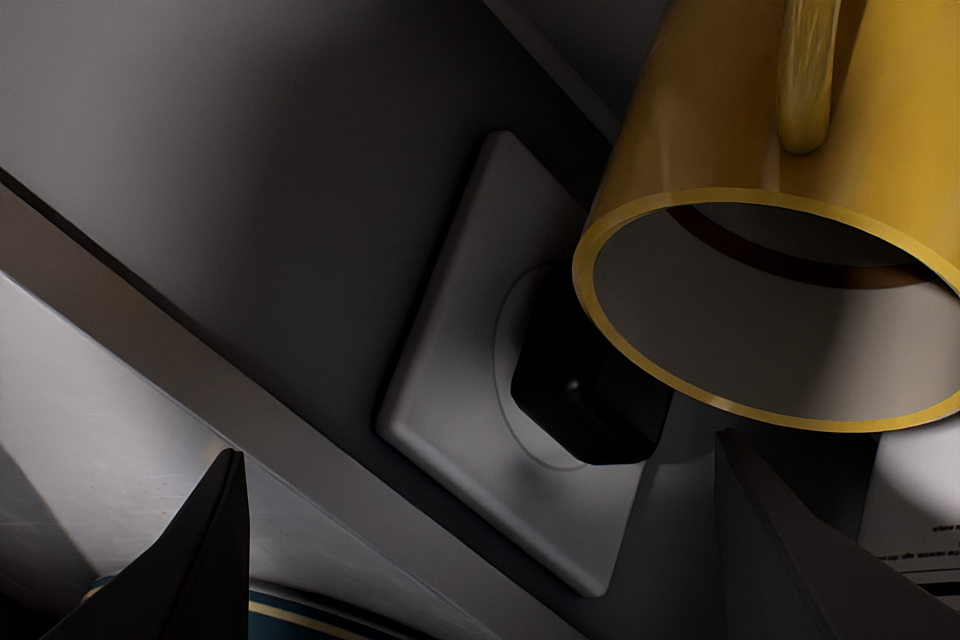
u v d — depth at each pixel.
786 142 0.273
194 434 0.322
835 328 0.343
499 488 0.371
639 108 0.306
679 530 0.438
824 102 0.266
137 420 0.325
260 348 0.333
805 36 0.254
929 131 0.280
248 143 0.336
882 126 0.278
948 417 0.414
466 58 0.390
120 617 0.175
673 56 0.305
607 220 0.293
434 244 0.376
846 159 0.273
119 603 0.178
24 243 0.287
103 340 0.298
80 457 0.356
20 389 0.332
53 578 0.454
